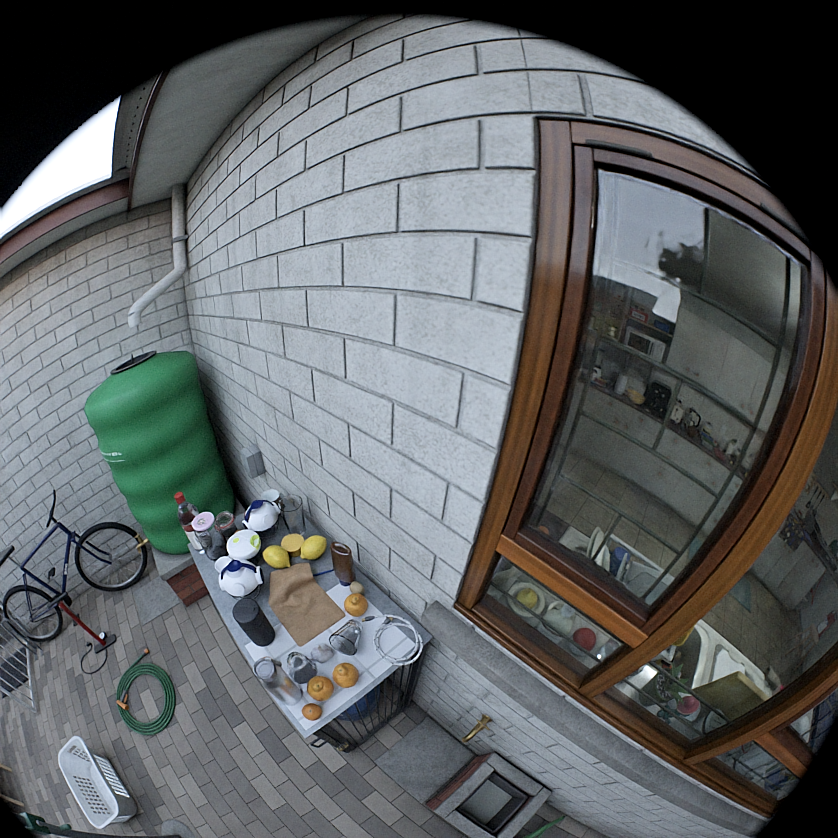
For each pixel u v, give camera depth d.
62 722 0.900
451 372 0.463
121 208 0.690
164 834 0.651
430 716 1.477
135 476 1.299
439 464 0.582
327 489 1.007
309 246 0.535
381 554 0.933
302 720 0.684
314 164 0.373
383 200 0.353
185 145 0.410
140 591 1.901
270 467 1.388
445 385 0.484
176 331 1.595
